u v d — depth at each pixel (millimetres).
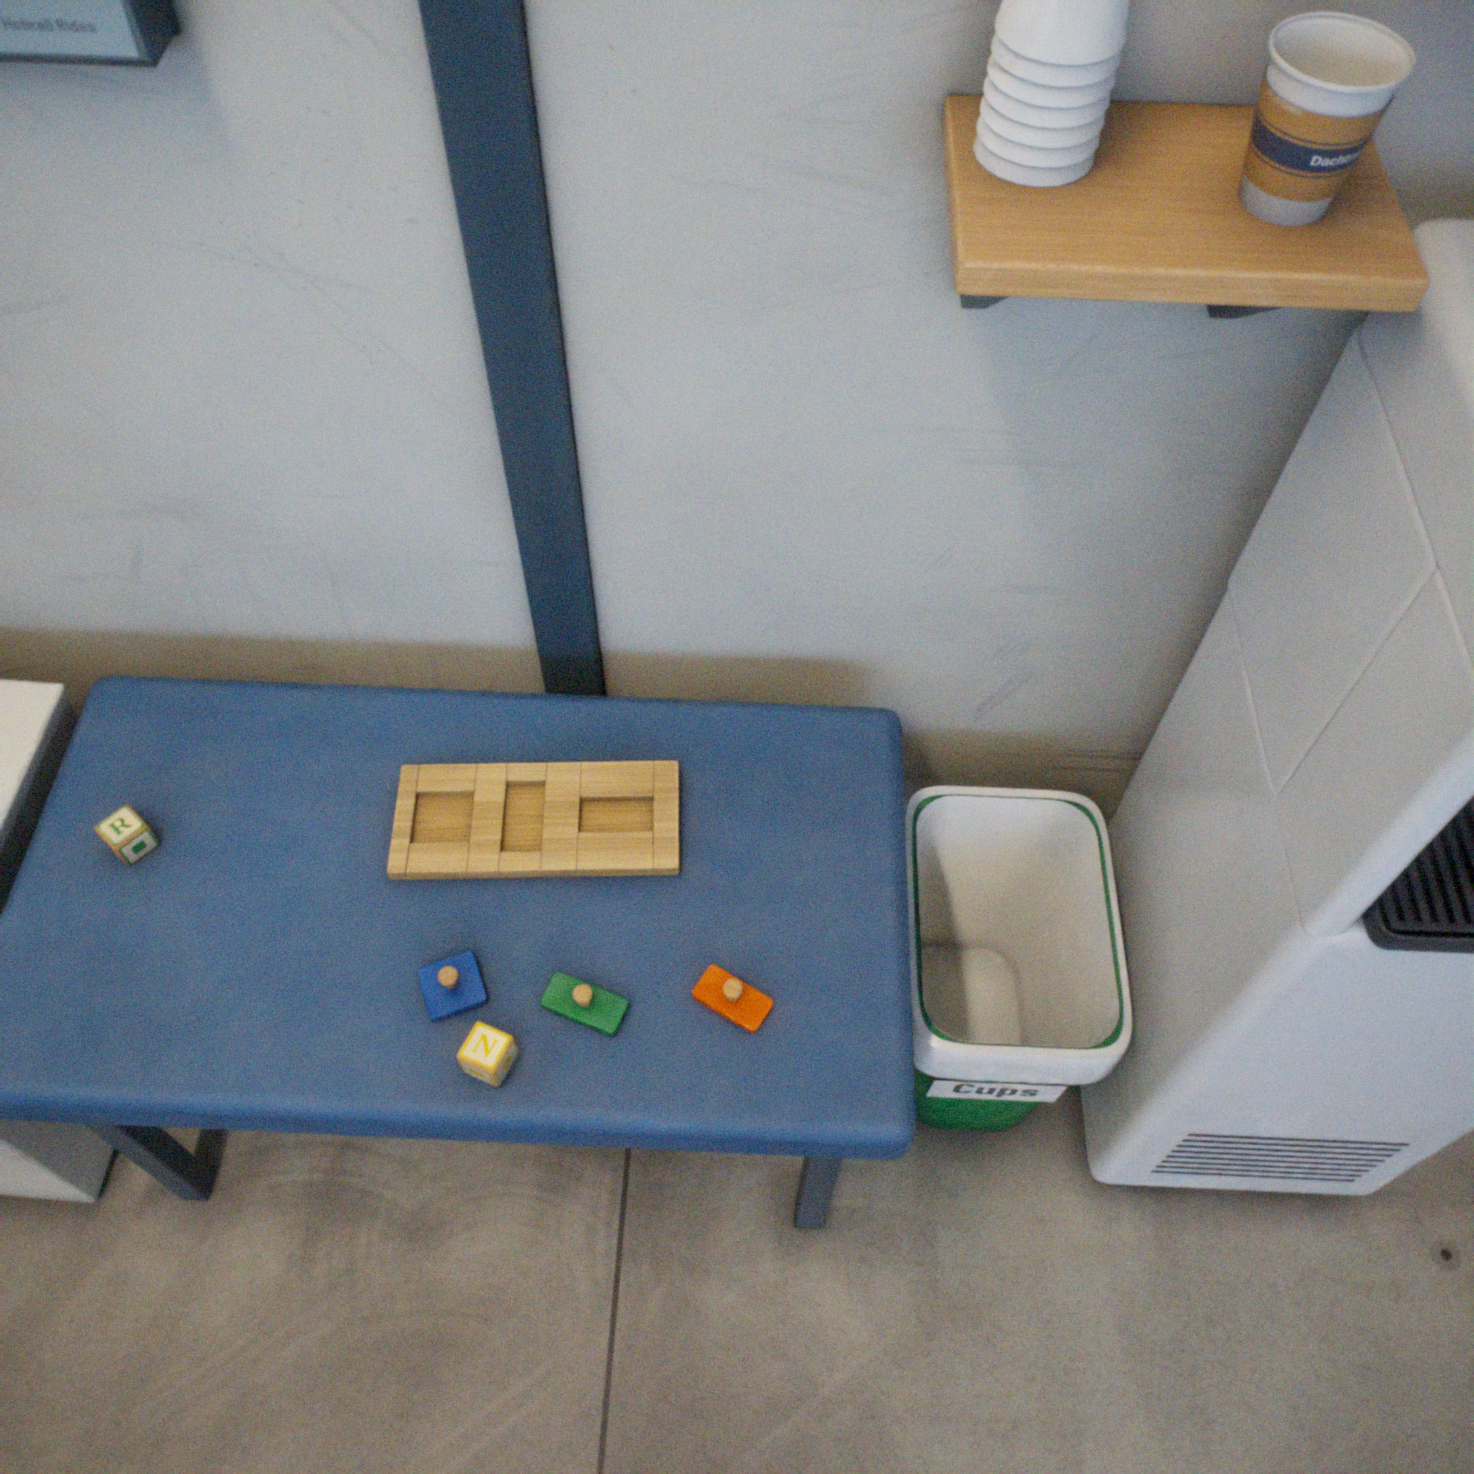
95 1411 1283
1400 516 779
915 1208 1403
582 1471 1260
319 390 1035
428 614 1266
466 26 776
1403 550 774
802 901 1118
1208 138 787
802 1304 1347
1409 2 755
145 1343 1318
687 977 1077
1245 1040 1038
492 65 795
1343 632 848
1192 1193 1416
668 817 1146
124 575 1236
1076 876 1348
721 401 1027
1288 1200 1413
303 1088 1020
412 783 1162
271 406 1051
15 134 861
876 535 1147
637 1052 1041
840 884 1127
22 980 1067
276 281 950
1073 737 1396
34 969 1073
